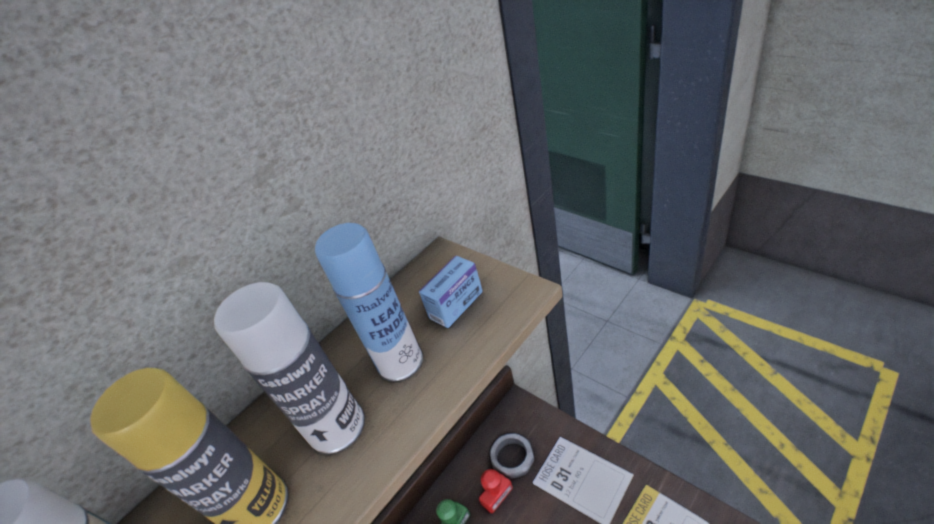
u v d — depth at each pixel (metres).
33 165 0.376
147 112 0.422
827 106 1.774
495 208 0.858
